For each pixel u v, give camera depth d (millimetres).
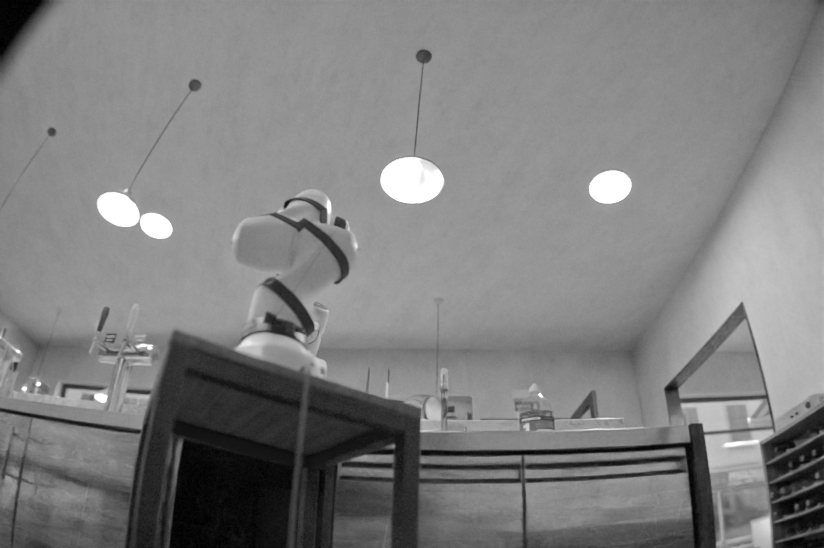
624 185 3169
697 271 3889
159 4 1810
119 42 1964
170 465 987
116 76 2193
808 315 2318
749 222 2955
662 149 2894
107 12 1732
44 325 5177
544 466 998
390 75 2512
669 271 4167
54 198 3084
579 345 5534
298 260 829
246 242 828
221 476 1218
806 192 2208
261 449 872
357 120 2821
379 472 997
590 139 2900
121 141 2710
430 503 938
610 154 3000
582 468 994
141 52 2084
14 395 1555
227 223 3667
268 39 2203
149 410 659
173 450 1005
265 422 757
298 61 2373
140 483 419
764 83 2196
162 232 3593
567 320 5033
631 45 2195
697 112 2550
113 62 2086
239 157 3034
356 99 2667
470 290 4578
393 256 4125
